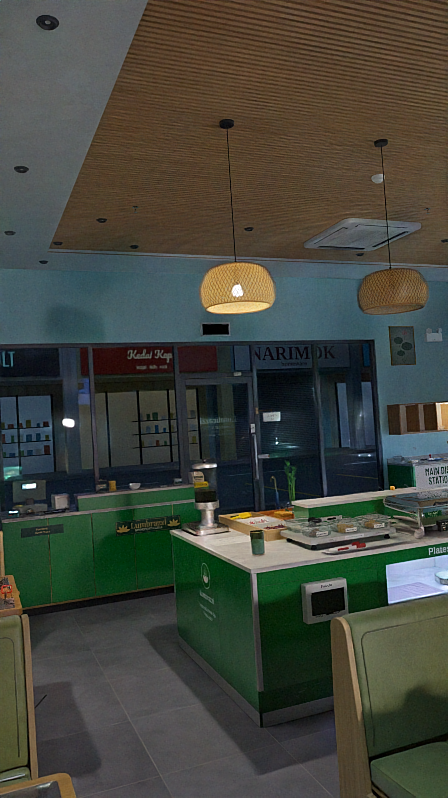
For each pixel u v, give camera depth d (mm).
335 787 2689
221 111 3953
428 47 3403
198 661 4135
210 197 5457
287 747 3039
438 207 6117
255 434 8146
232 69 3501
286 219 6196
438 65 3577
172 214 5838
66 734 3307
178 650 4429
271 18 3063
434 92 3881
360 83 3720
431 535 3807
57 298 7303
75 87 3442
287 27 3142
